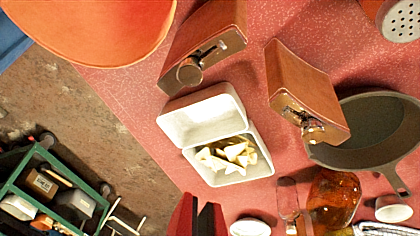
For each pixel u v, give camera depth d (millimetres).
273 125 449
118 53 219
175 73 260
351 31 332
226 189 588
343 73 371
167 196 2399
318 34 338
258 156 501
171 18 178
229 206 633
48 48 205
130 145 1984
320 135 272
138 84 422
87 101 1736
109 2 265
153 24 230
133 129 493
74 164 2225
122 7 267
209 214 77
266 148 473
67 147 2082
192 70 237
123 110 463
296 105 270
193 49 244
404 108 391
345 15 320
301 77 319
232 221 679
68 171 1984
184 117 456
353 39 338
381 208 522
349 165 449
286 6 320
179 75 242
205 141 434
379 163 433
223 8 268
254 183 562
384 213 556
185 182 587
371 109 399
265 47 348
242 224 666
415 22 225
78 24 231
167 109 413
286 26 336
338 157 455
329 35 338
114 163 2155
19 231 1960
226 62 379
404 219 536
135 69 404
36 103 1798
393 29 231
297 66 333
